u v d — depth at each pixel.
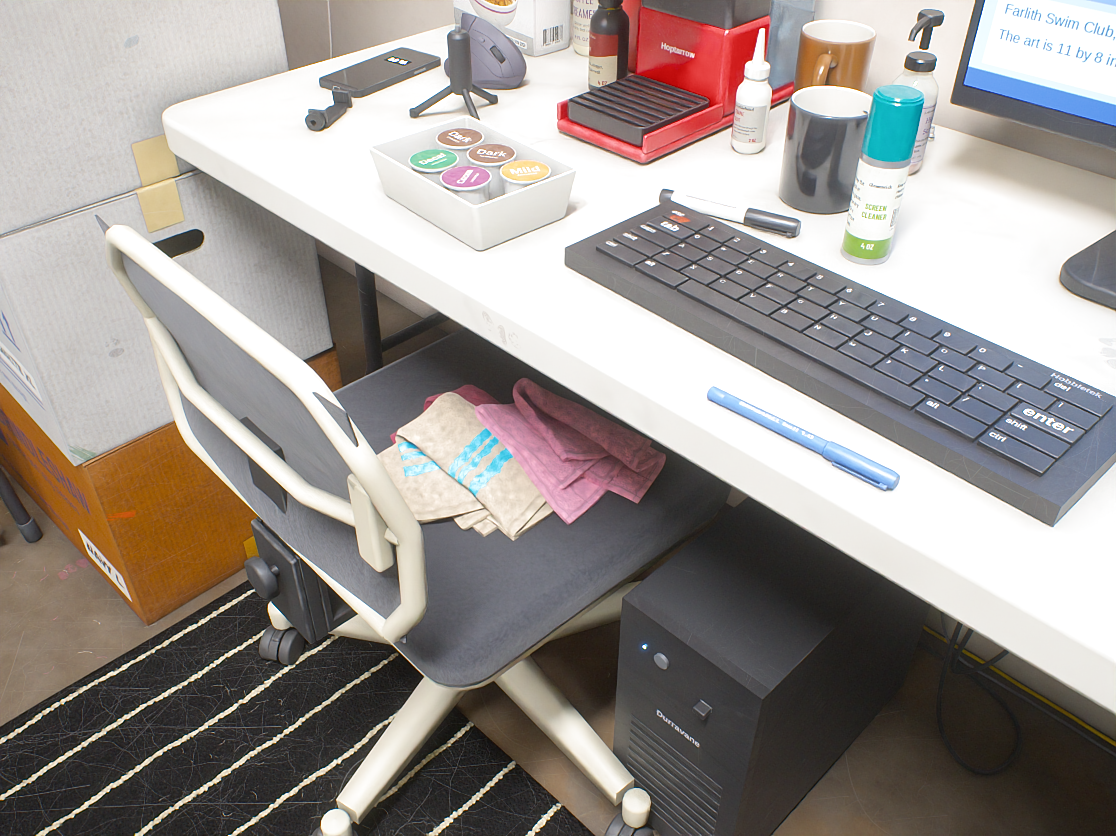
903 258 0.877
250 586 1.553
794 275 0.811
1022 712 1.380
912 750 1.333
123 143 1.150
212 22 1.162
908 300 0.823
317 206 0.962
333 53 1.956
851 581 1.061
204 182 1.237
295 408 0.753
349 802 1.166
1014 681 1.414
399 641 0.960
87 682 1.412
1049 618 0.563
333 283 2.279
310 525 0.909
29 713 1.372
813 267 0.828
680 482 1.111
